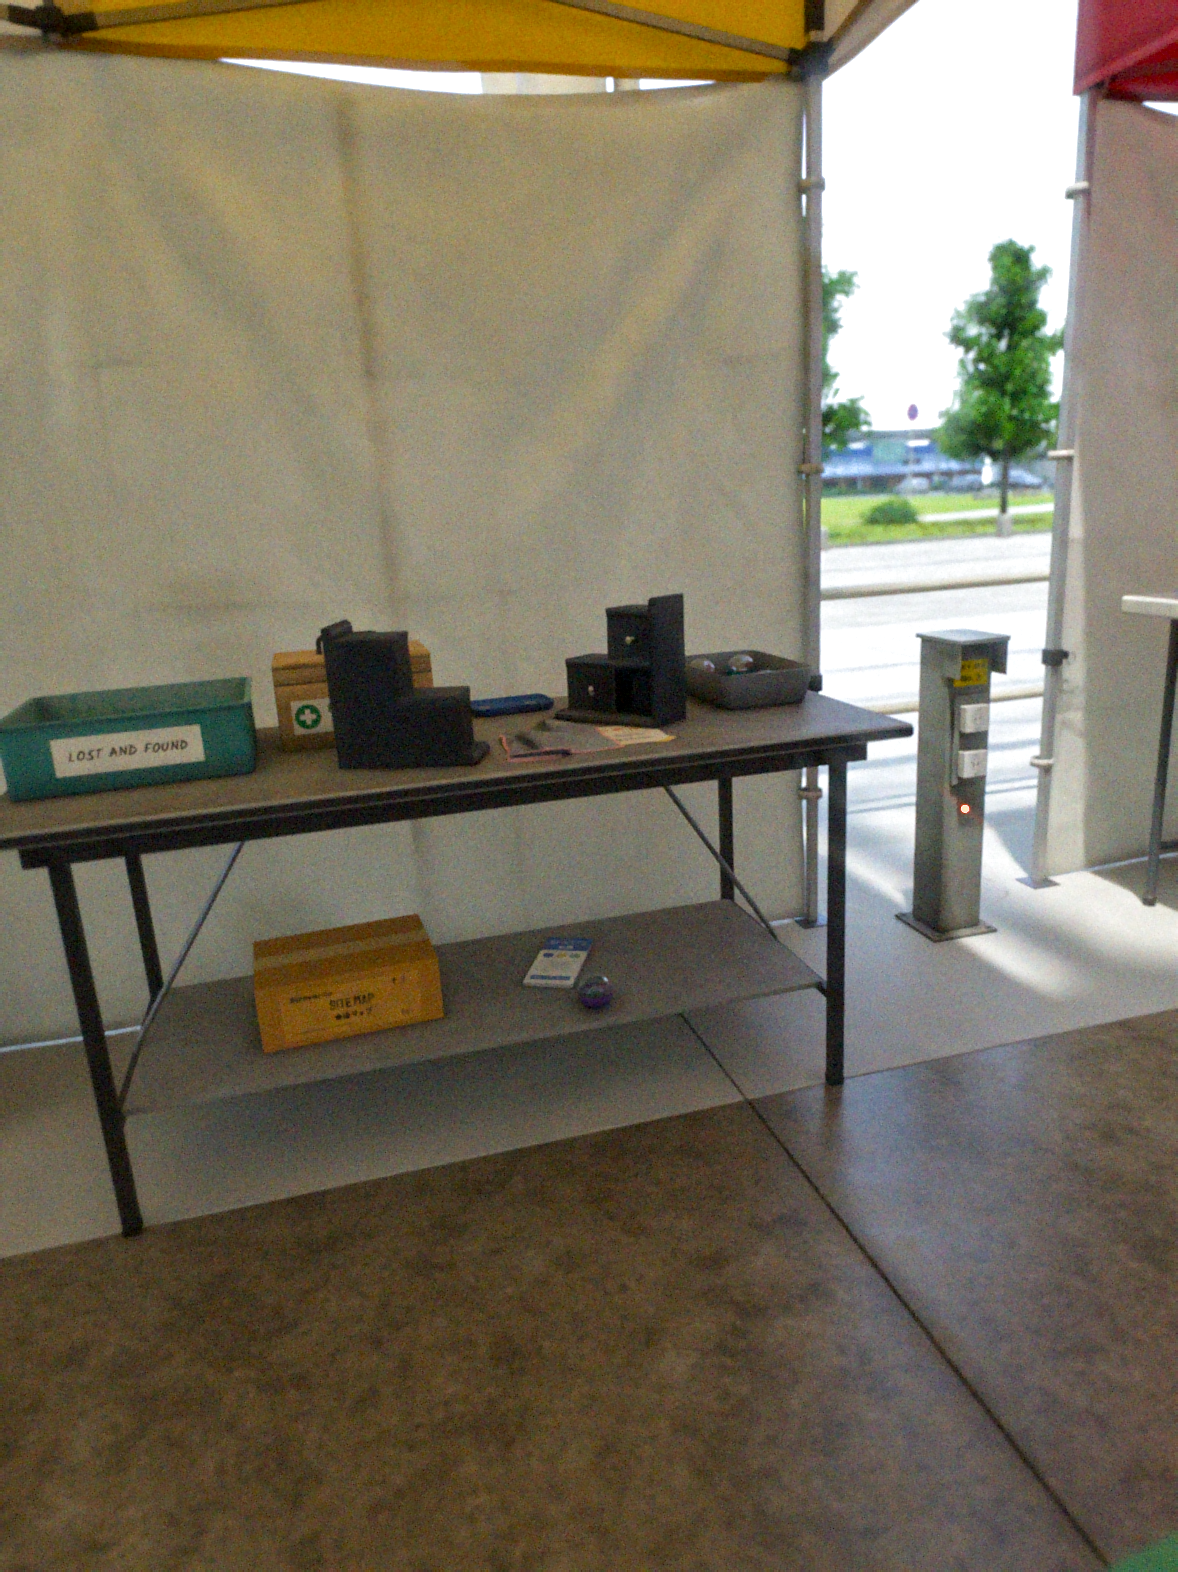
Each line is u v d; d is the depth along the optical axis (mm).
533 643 2335
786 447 2364
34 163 1880
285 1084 1671
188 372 2023
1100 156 2402
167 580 2097
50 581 2066
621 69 2074
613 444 2273
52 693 2105
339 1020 1784
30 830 1408
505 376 2178
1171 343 2599
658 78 2097
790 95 2175
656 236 2193
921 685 2461
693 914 2242
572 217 2129
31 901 2178
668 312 2212
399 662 1610
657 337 2221
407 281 2082
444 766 1629
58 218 1898
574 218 2130
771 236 2240
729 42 2083
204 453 2056
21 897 2171
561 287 2153
